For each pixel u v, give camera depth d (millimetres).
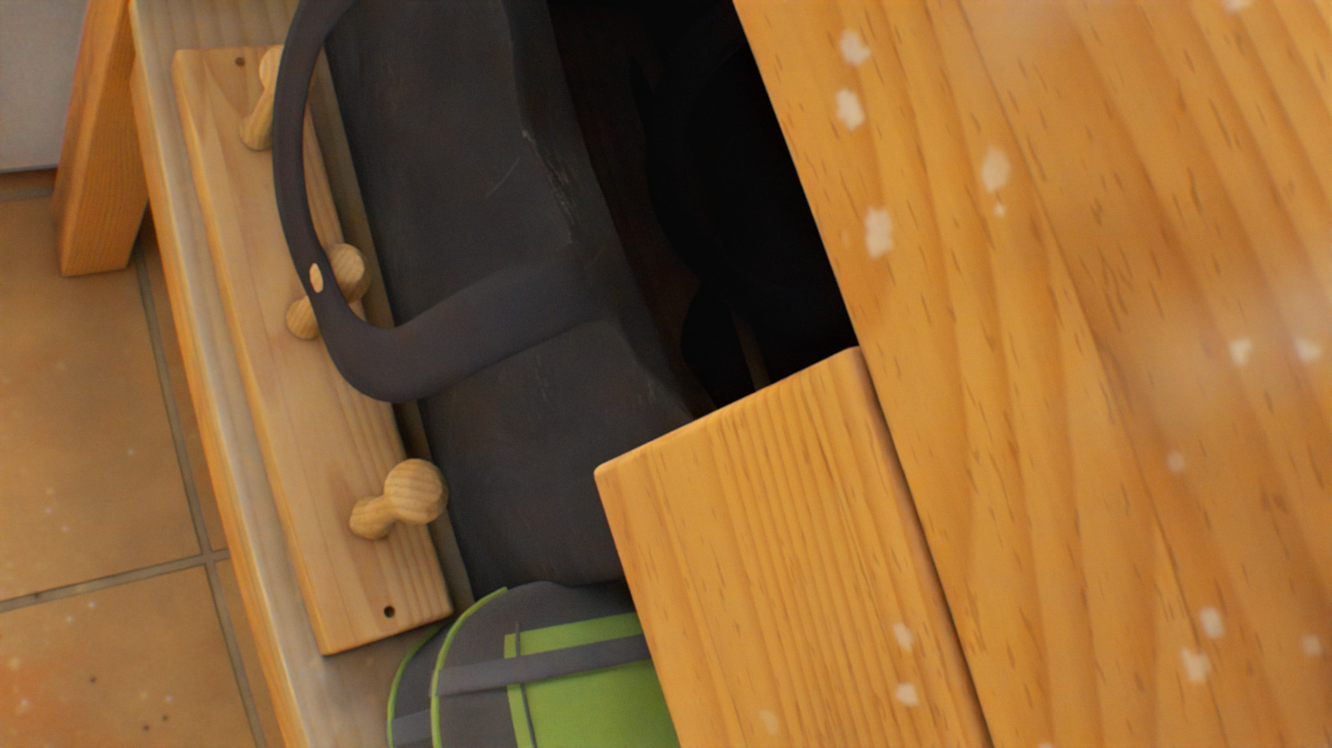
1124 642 121
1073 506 125
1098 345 119
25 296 788
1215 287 107
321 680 450
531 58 368
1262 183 101
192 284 474
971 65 127
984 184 128
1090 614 125
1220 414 108
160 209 548
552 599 428
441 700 406
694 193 662
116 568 767
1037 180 122
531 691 394
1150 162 111
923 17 131
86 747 713
